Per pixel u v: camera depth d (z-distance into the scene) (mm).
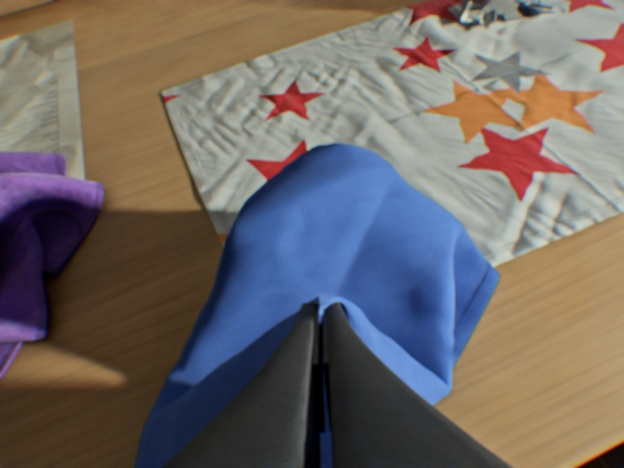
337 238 180
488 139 267
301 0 408
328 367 77
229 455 52
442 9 367
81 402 197
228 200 261
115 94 347
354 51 343
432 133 276
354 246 185
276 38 371
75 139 317
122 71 367
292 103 312
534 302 201
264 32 379
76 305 229
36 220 250
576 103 277
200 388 150
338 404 61
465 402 178
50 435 189
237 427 58
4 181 234
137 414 191
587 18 334
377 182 185
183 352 193
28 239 239
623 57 300
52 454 185
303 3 403
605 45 309
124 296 229
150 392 196
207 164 283
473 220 232
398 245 188
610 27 323
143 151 300
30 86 370
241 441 55
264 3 413
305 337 87
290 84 326
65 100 350
